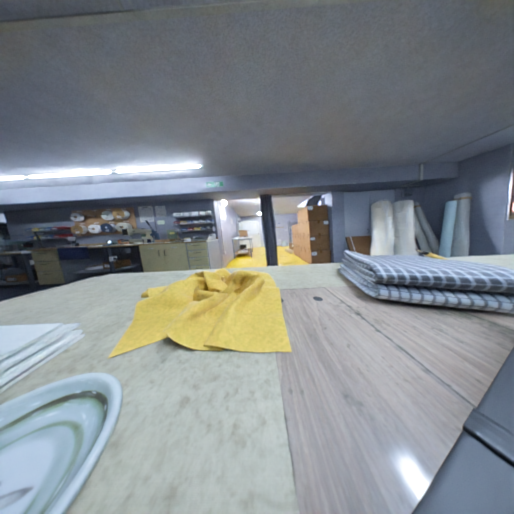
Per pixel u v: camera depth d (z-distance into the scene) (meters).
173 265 2.116
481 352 0.109
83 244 2.718
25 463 0.062
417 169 2.121
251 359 0.114
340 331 0.139
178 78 0.813
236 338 0.135
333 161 1.894
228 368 0.108
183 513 0.052
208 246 2.117
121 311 0.204
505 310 0.145
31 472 0.060
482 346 0.114
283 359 0.112
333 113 1.115
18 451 0.066
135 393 0.094
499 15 0.632
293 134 1.329
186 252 2.098
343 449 0.064
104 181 2.135
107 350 0.132
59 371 0.113
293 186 2.171
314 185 2.166
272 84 0.873
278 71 0.805
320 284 0.265
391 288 0.179
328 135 1.370
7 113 0.970
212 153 1.564
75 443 0.067
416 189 2.551
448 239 2.022
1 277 2.305
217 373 0.104
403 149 1.690
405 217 2.287
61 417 0.077
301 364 0.107
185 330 0.140
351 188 2.415
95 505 0.055
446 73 0.863
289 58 0.747
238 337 0.137
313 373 0.099
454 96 1.022
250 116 1.101
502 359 0.102
